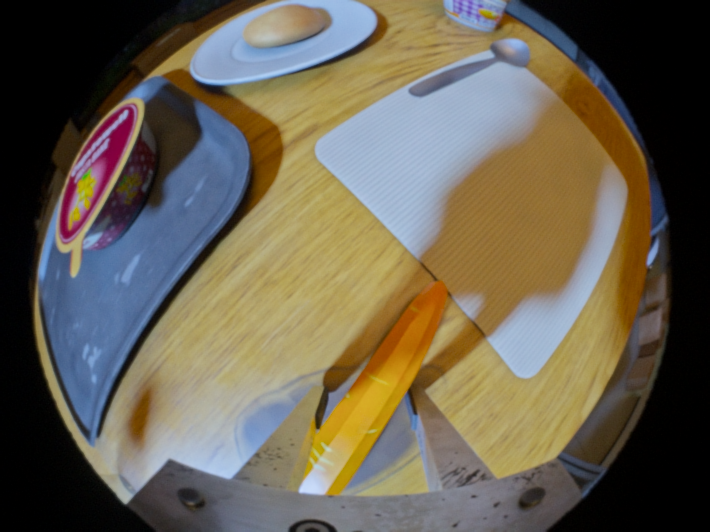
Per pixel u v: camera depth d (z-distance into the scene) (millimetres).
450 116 186
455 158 179
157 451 153
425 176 177
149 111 212
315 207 180
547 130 182
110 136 146
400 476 146
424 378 157
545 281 160
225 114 202
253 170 188
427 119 186
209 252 179
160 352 168
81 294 178
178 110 200
